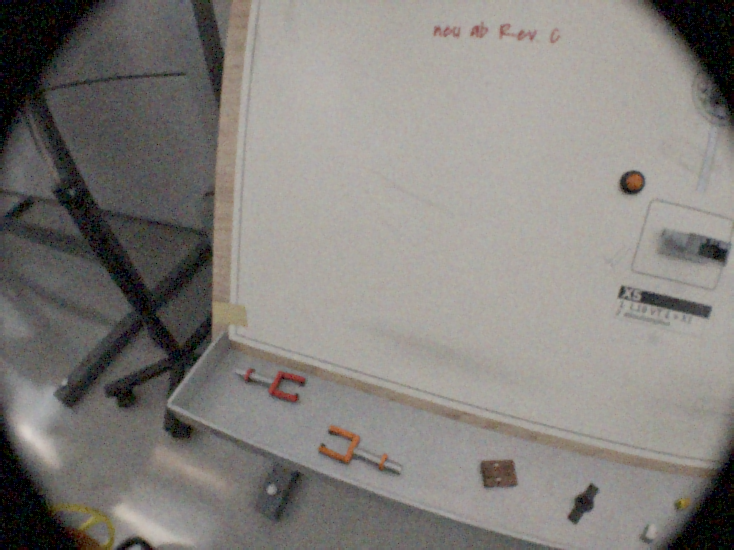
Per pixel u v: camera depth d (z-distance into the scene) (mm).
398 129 276
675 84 208
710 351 239
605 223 246
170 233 1511
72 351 1052
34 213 1732
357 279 317
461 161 267
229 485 775
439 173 275
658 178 227
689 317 240
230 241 351
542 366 284
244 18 292
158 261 1373
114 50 997
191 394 335
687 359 246
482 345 296
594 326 264
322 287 330
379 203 295
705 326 237
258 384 352
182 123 1126
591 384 275
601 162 237
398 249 299
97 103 1183
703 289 233
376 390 339
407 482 282
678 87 208
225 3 807
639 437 271
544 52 232
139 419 890
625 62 216
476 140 261
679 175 222
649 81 214
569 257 259
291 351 358
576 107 234
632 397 266
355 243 310
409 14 252
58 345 1069
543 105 241
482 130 258
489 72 246
